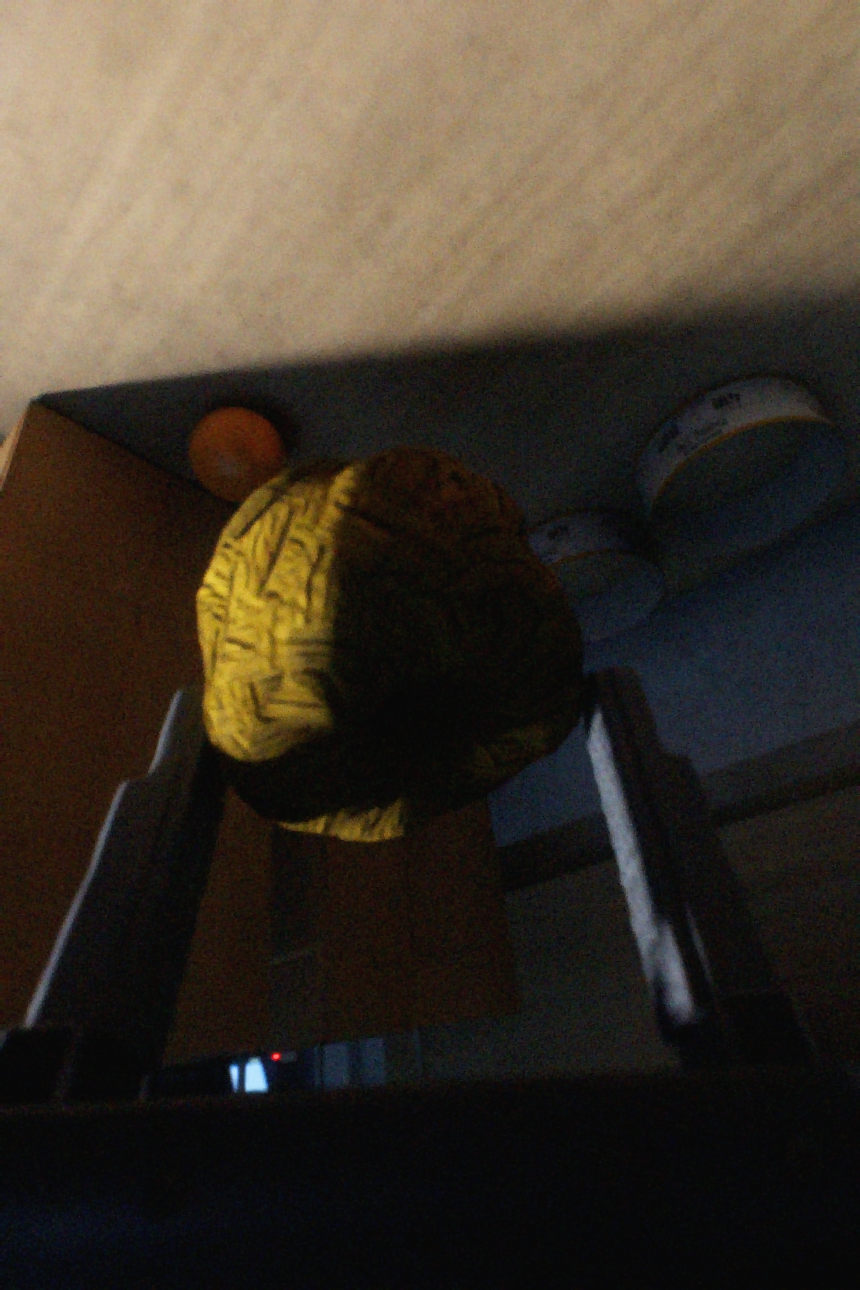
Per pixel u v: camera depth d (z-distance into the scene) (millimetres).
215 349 255
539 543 362
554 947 422
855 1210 68
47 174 199
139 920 105
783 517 353
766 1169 70
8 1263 66
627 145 213
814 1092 75
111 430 280
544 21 184
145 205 210
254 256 227
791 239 247
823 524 406
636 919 119
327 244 227
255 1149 72
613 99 202
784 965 331
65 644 234
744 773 391
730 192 230
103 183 203
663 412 311
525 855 482
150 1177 71
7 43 174
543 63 192
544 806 484
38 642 225
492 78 194
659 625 464
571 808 467
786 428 331
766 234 244
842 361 300
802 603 399
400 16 179
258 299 240
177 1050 204
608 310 262
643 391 299
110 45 177
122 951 102
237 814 252
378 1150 72
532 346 272
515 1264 65
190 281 232
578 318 264
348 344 260
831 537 400
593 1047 384
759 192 231
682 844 112
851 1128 73
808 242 249
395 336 260
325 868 278
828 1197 68
